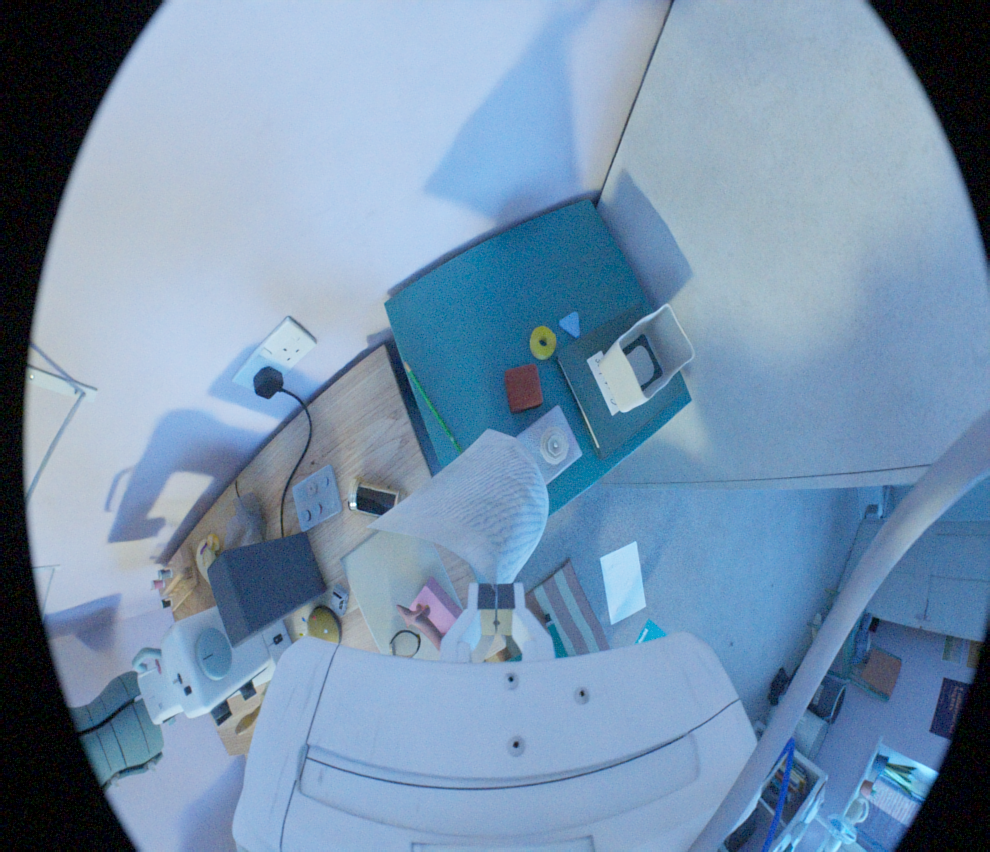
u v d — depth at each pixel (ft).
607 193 1.509
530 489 0.937
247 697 0.953
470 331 1.401
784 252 0.681
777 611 4.315
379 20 0.362
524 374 1.300
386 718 0.237
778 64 0.305
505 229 1.548
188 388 0.763
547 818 0.175
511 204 1.384
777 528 4.475
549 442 1.231
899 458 0.385
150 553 1.058
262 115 0.362
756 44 0.323
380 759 0.199
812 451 0.836
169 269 0.397
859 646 2.661
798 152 0.432
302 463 1.573
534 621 0.401
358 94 0.521
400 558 1.576
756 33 0.294
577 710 0.263
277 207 0.627
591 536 4.146
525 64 0.692
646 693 0.270
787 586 4.390
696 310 1.298
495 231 1.518
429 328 1.386
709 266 1.089
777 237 0.683
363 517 1.584
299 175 0.604
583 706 0.267
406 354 1.365
